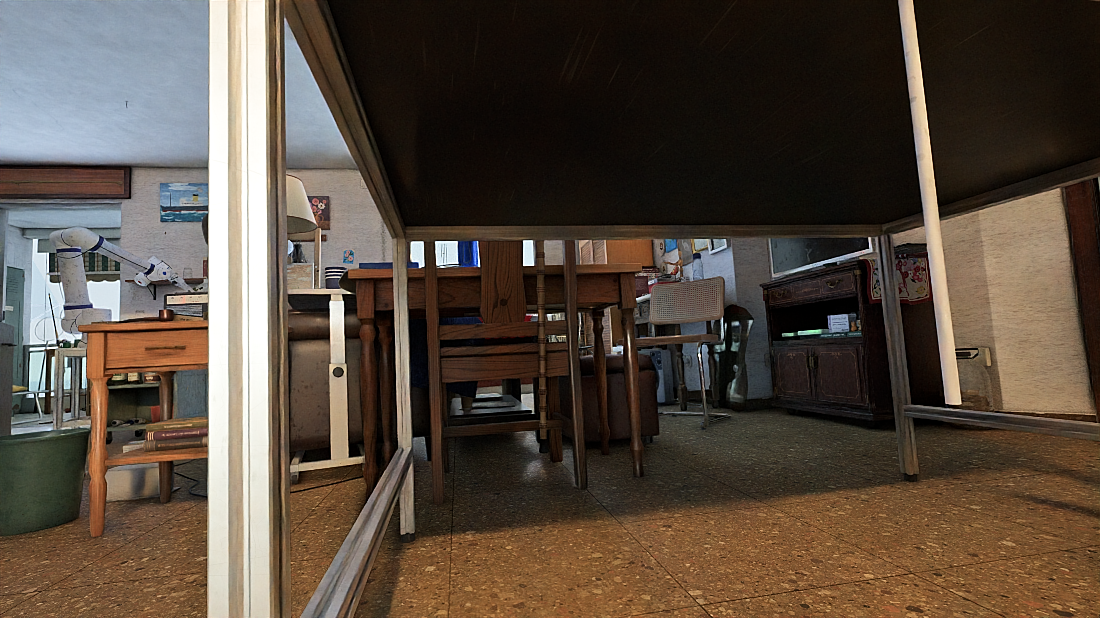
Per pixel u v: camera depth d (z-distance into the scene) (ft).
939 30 1.752
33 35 9.545
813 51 1.839
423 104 2.070
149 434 4.639
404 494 3.743
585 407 6.863
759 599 2.628
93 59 10.361
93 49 10.045
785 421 8.377
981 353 7.078
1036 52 1.925
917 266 7.374
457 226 3.996
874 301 7.193
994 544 3.147
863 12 1.633
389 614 2.677
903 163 3.095
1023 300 6.758
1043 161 3.197
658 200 3.599
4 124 12.782
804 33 1.728
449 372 4.879
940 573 2.806
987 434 6.471
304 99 12.351
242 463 0.879
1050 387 6.553
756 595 2.671
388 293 5.003
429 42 1.668
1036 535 3.250
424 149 2.513
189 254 15.857
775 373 9.300
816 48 1.821
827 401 8.011
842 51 1.849
